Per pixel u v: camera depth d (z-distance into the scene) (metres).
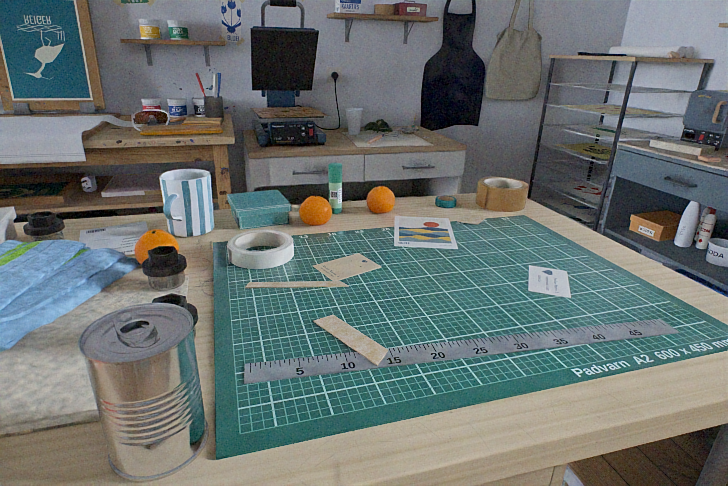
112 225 0.824
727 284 1.809
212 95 2.315
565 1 2.634
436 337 0.520
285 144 2.057
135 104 2.236
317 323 0.538
